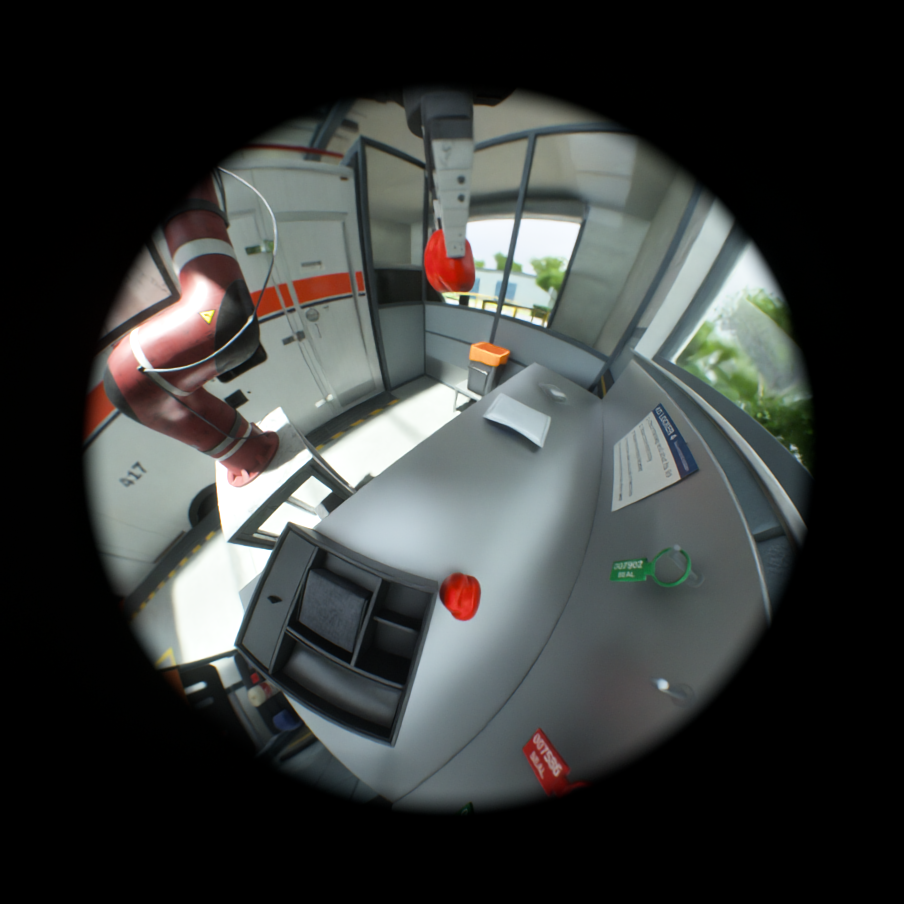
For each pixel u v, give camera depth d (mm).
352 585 130
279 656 56
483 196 1320
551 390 468
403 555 190
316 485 1052
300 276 571
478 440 329
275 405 953
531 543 209
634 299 637
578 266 1682
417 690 83
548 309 12798
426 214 687
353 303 979
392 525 214
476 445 320
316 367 1088
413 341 1657
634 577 79
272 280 462
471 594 124
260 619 71
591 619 100
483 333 1255
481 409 394
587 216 935
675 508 89
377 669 77
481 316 1157
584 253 1448
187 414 107
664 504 106
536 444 336
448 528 219
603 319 2022
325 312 868
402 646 114
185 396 90
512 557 196
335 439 1348
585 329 2392
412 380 2031
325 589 110
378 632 121
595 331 2273
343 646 85
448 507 239
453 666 106
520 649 117
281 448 334
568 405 463
